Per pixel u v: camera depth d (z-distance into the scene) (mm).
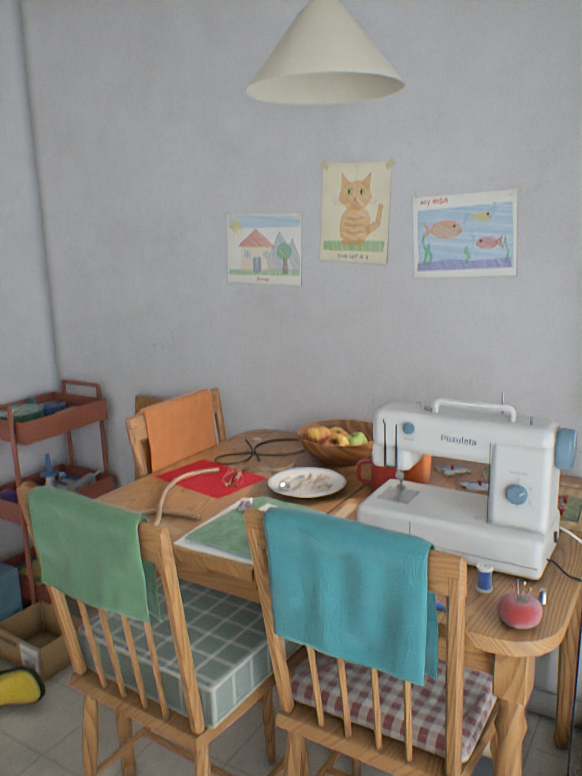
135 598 1172
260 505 1571
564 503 1528
